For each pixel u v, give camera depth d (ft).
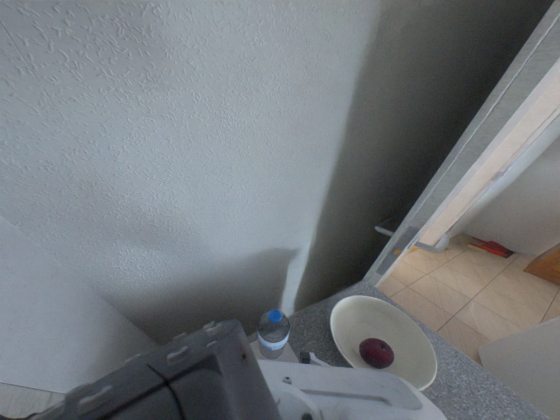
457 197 5.277
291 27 0.891
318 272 3.007
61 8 0.591
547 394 2.205
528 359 2.544
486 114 0.866
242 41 0.841
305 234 2.107
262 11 0.810
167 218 1.205
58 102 0.705
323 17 0.926
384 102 1.447
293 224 1.883
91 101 0.742
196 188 1.170
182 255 1.457
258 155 1.228
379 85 1.328
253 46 0.869
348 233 2.620
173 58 0.773
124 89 0.763
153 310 1.702
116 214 1.046
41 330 0.836
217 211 1.352
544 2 1.583
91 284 1.245
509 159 4.269
